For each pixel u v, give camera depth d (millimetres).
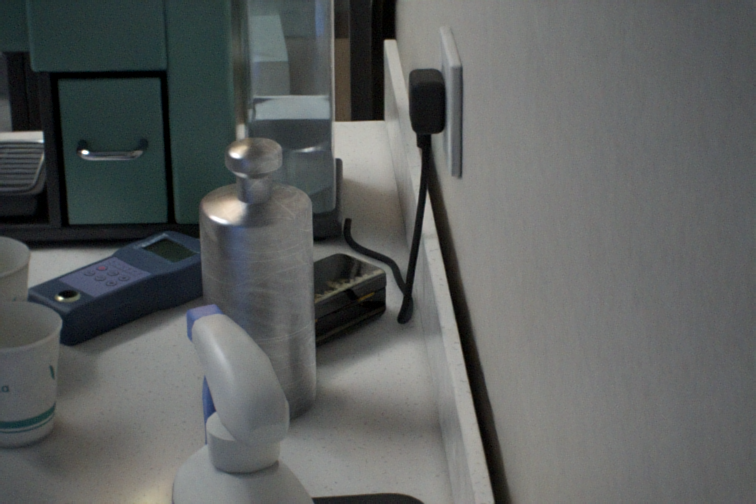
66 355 1550
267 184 1410
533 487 1144
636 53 787
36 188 1772
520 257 1166
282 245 1402
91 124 1675
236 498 978
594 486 927
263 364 971
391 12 2204
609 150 855
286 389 1448
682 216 711
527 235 1132
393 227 1750
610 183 856
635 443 819
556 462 1048
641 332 797
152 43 1645
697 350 694
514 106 1169
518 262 1176
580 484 969
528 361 1147
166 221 1711
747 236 617
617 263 846
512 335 1217
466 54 1428
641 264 792
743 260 623
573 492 993
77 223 1711
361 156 1889
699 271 687
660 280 755
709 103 662
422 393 1493
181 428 1452
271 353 1432
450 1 1531
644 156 778
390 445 1428
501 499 1307
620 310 843
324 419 1461
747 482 628
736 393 638
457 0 1478
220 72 1655
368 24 2134
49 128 1674
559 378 1027
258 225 1392
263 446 983
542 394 1093
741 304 627
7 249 1547
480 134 1355
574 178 954
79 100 1666
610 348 871
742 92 616
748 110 610
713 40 653
